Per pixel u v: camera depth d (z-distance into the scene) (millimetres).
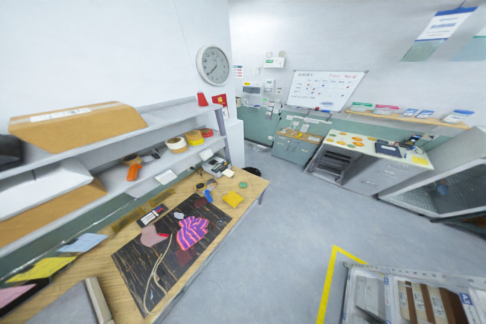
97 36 472
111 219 874
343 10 1068
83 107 470
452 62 966
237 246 1315
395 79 1173
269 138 2560
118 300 592
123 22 501
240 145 1485
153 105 714
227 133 1167
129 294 607
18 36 371
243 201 1000
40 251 663
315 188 1890
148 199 1031
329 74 1393
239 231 1431
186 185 1140
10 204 365
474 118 1086
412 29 961
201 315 961
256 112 2319
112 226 863
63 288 628
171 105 789
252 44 1604
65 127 374
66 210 480
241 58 1798
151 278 645
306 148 1926
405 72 1115
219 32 800
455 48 922
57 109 485
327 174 2041
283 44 1438
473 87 990
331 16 1123
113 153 693
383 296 815
